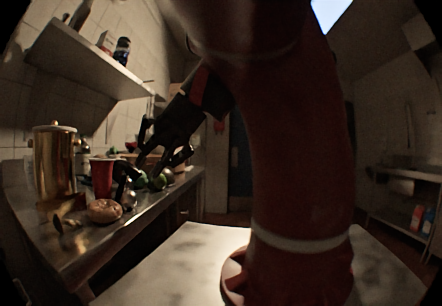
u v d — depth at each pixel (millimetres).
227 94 273
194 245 282
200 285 175
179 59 2383
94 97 756
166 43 1756
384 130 1761
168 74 2016
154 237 771
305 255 124
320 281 117
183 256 242
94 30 556
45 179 204
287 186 140
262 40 106
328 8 970
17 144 207
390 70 1292
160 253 240
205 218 2527
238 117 2840
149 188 562
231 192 2885
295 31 103
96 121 814
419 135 882
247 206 2881
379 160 1834
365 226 1580
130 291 134
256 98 166
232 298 143
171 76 2139
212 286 174
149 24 1214
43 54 204
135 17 940
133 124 1308
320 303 106
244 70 151
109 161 339
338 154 124
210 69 265
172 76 2180
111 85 724
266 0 61
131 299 121
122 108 1107
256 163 182
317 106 134
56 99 439
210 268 215
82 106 659
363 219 1883
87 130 734
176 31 1814
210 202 2786
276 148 154
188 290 162
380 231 1330
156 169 337
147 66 1406
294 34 107
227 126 2735
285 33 100
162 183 541
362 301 82
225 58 141
